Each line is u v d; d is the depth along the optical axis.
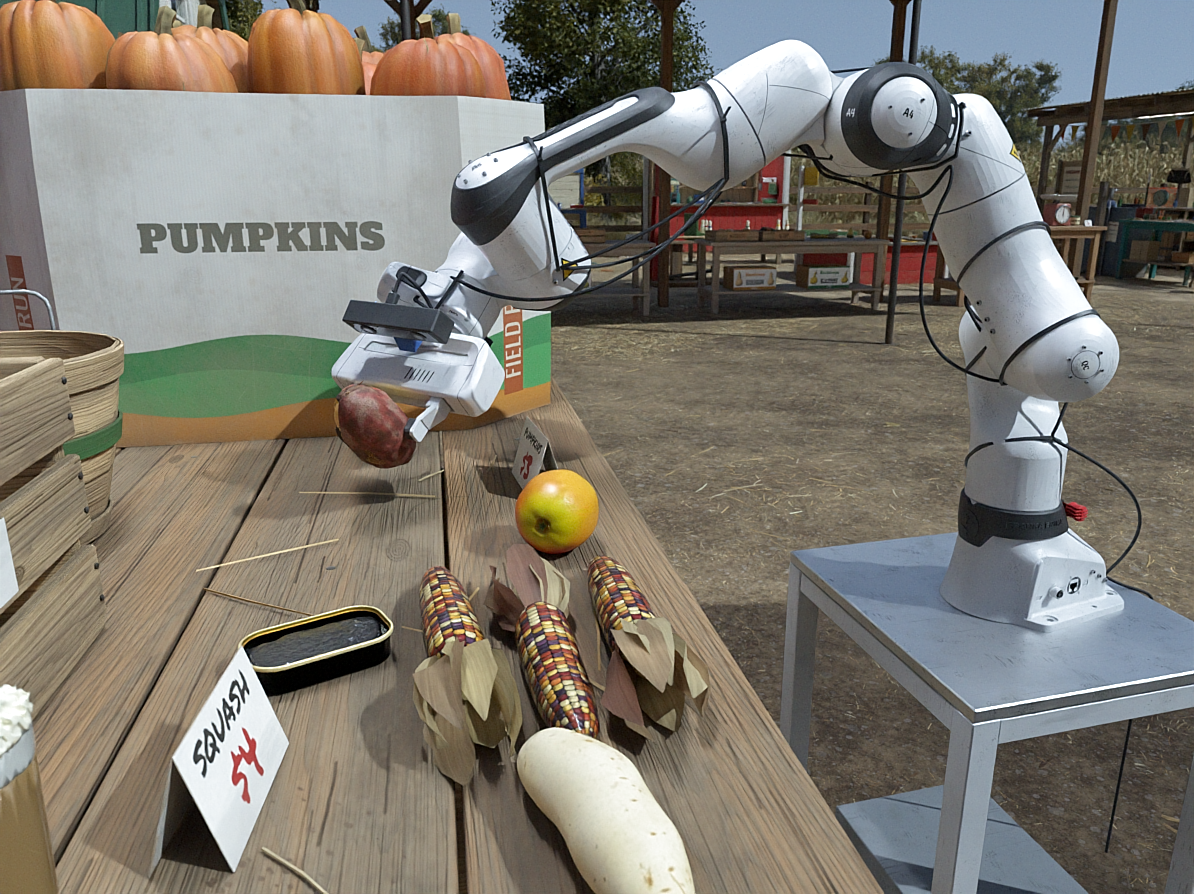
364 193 1.158
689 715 0.588
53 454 0.646
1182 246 13.328
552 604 0.677
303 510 0.958
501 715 0.576
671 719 0.574
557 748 0.479
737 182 0.964
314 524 0.918
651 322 8.264
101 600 0.687
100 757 0.544
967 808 0.933
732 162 0.933
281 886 0.444
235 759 0.487
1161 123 11.155
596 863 0.415
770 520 3.391
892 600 1.137
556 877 0.450
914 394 5.435
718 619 2.618
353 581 0.786
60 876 0.450
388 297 0.937
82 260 1.111
